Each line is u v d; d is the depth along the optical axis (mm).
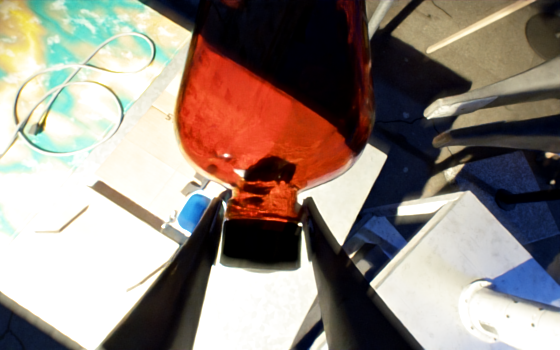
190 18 1486
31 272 408
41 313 410
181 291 63
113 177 466
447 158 1453
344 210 502
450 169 1375
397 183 1385
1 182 447
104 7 548
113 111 498
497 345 562
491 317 510
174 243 440
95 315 404
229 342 429
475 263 600
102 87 502
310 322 887
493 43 1687
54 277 410
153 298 60
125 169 472
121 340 50
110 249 428
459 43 1656
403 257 596
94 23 537
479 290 572
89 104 496
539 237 1330
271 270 86
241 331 434
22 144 466
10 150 461
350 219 499
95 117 491
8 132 468
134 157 479
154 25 551
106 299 410
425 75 1569
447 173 1401
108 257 425
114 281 418
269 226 89
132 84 514
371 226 1092
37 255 414
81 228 430
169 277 66
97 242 428
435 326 558
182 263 70
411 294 568
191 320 65
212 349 424
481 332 556
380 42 1591
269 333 438
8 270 419
